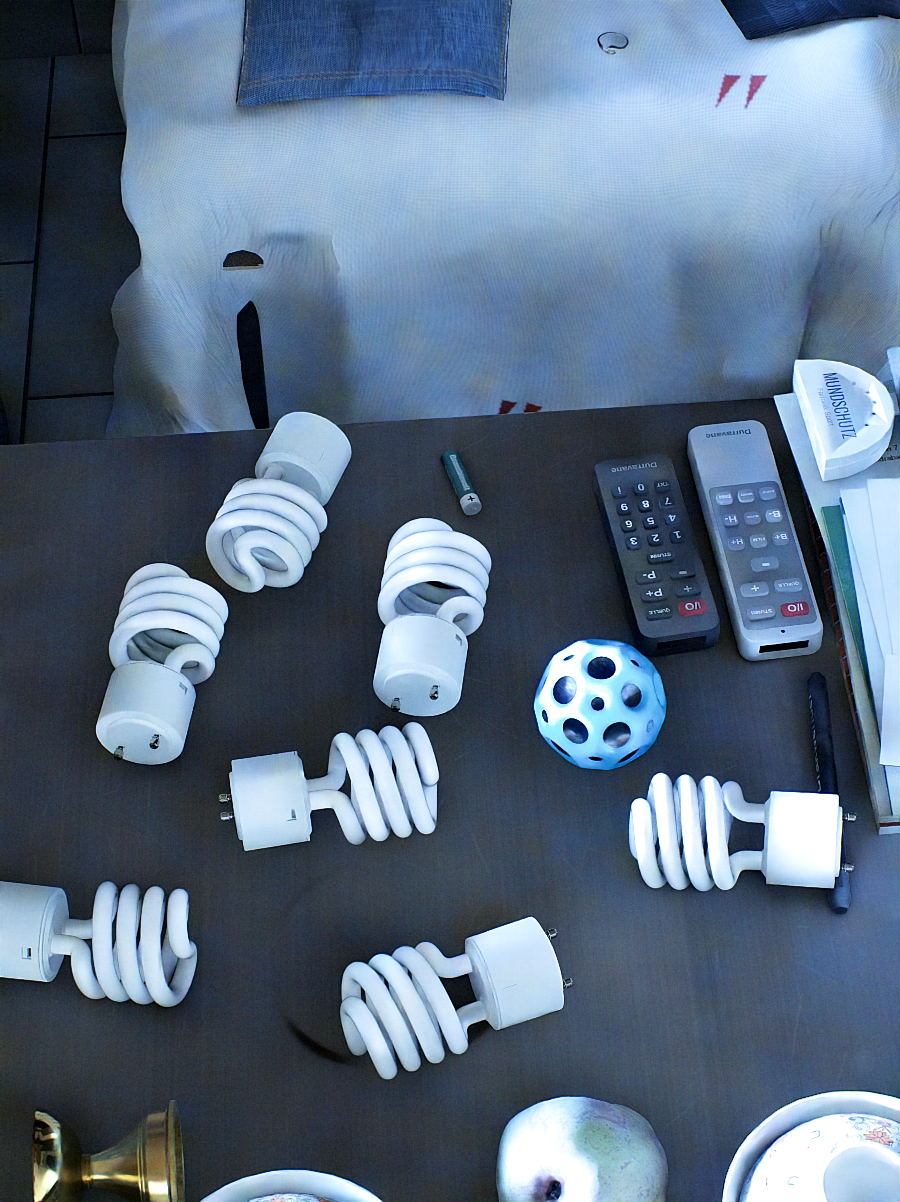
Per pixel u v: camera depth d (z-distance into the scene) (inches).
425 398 65.23
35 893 44.93
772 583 50.68
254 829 46.32
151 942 43.99
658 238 61.30
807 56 60.42
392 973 43.30
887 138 59.48
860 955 45.78
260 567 51.00
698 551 51.36
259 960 46.09
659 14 61.65
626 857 47.35
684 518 51.93
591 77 60.15
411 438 54.73
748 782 48.41
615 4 62.02
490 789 48.49
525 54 60.89
